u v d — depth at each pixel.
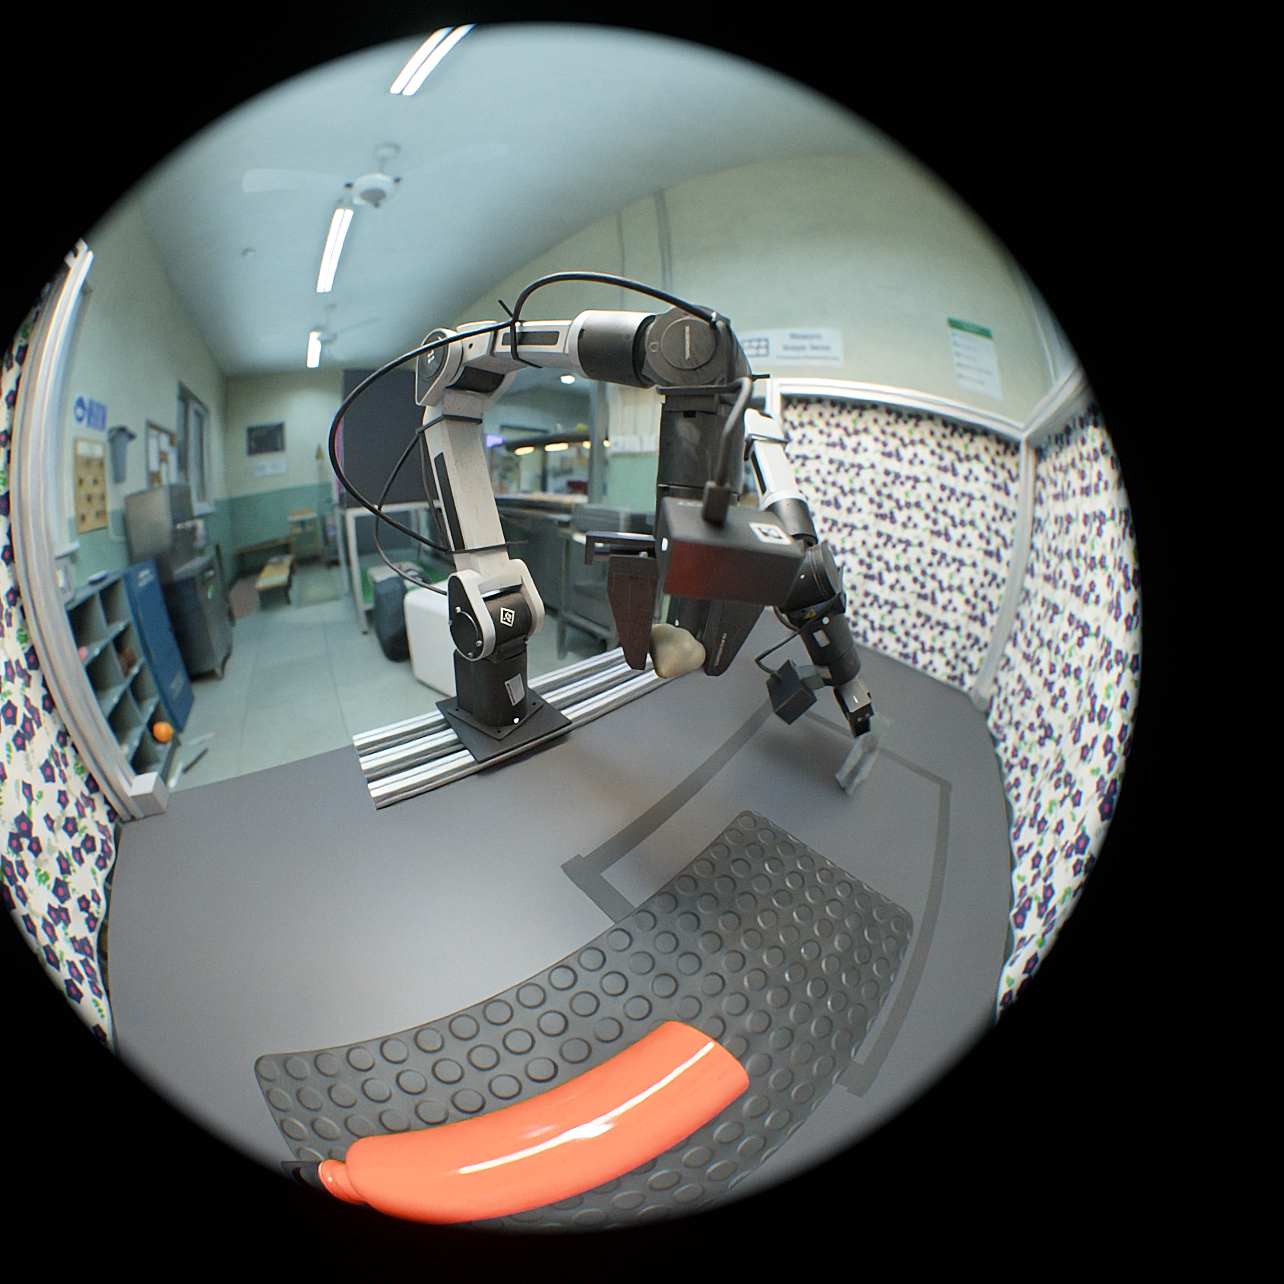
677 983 0.161
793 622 0.329
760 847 0.264
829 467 0.685
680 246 1.080
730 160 0.511
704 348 0.152
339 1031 0.110
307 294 1.820
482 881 0.253
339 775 0.349
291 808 0.292
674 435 0.189
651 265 1.262
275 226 0.817
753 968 0.158
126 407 0.833
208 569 1.662
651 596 0.236
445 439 0.332
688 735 0.436
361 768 0.364
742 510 0.164
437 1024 0.134
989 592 0.375
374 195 0.698
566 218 1.345
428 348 0.213
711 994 0.147
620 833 0.302
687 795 0.342
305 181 0.441
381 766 0.352
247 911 0.174
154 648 1.069
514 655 0.388
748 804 0.320
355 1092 0.067
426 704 1.683
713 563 0.146
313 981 0.141
